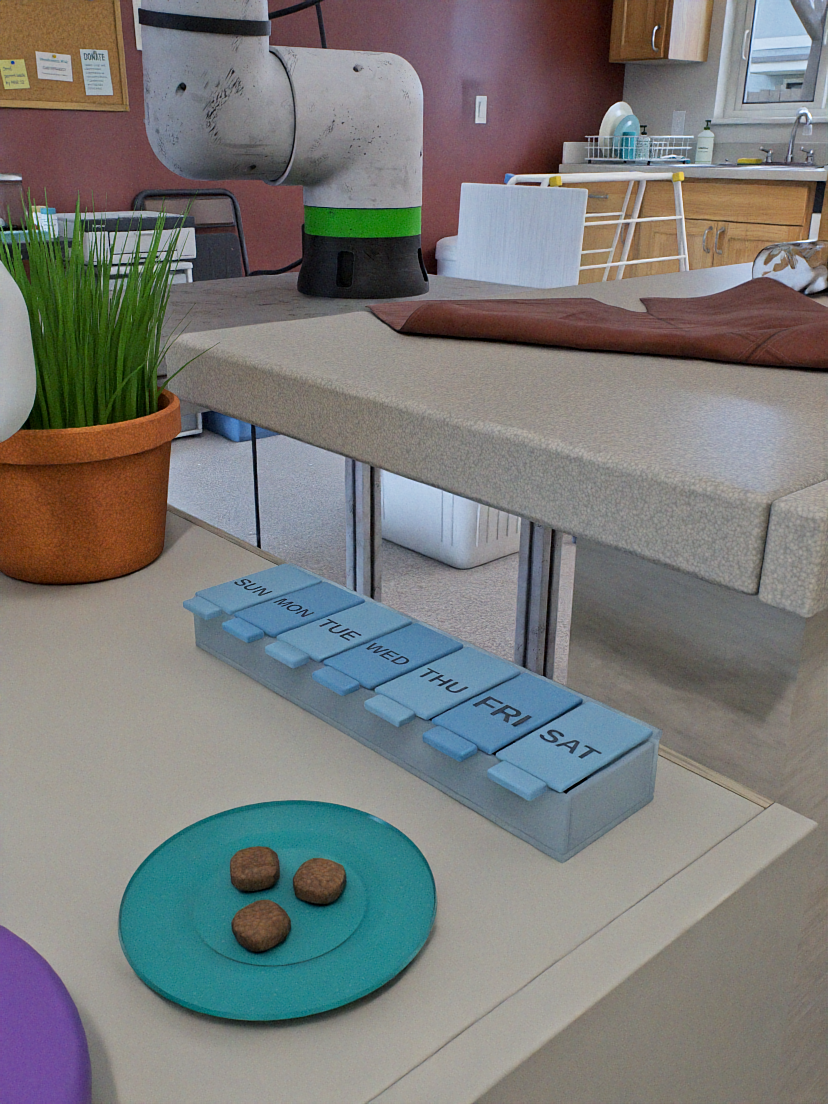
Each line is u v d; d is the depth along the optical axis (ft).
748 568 1.181
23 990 0.770
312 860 1.007
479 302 2.441
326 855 1.056
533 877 1.053
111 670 1.451
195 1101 0.809
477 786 1.198
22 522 1.661
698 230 15.324
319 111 3.532
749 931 1.094
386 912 0.969
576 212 8.506
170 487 10.824
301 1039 0.863
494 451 1.436
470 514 8.634
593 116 17.699
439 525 8.851
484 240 9.283
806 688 1.347
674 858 1.083
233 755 1.254
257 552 1.867
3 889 1.031
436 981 0.923
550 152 17.252
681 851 1.094
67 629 1.570
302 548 9.252
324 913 0.977
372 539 5.224
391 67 3.700
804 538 1.120
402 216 3.827
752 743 1.392
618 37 16.605
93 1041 0.861
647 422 1.445
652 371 1.764
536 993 0.911
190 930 0.951
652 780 1.214
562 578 8.674
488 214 9.196
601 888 1.039
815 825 1.140
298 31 13.584
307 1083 0.824
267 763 1.238
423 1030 0.873
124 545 1.728
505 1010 0.893
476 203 9.276
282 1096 0.813
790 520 1.127
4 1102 0.682
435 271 16.284
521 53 16.237
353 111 3.597
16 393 1.305
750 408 1.525
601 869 1.065
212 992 0.878
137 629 1.571
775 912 1.128
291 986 0.885
